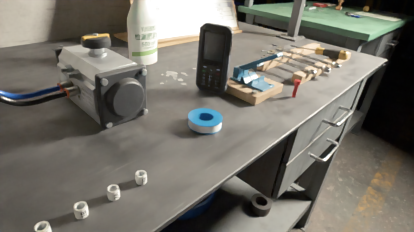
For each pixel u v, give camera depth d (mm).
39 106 434
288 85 595
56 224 250
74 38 783
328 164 1034
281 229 996
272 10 1260
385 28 1100
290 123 450
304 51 797
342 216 1297
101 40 387
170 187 303
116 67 373
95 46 384
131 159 340
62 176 304
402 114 2340
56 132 376
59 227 248
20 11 679
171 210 276
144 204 280
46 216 257
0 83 495
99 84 351
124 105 381
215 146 378
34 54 642
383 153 1793
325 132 769
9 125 382
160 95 502
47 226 234
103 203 276
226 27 461
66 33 782
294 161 647
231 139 396
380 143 1899
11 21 674
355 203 1378
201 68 513
